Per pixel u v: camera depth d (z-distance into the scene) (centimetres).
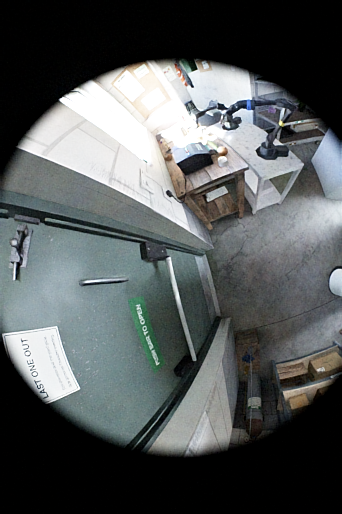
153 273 59.8
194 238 89.9
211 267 146.4
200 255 142.4
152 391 26.3
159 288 60.0
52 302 16.0
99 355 20.8
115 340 28.3
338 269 49.5
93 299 28.0
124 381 21.5
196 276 113.3
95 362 18.5
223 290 136.1
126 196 30.2
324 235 65.1
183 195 70.4
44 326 11.6
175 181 73.7
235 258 131.2
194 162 56.7
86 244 30.9
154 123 79.0
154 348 40.4
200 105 138.9
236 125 58.4
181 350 54.8
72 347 15.5
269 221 108.7
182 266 92.8
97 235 35.9
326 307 56.5
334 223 54.1
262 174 54.3
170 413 19.9
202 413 19.4
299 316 77.9
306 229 80.6
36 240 14.7
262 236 114.0
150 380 29.3
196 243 105.4
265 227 111.8
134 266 49.6
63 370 9.9
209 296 131.4
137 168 39.0
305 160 64.6
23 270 10.5
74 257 25.8
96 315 26.7
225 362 62.6
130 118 55.3
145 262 57.0
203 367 53.8
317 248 71.9
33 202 11.2
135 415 14.2
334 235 55.5
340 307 42.6
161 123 81.1
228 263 135.4
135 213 40.5
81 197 21.9
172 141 81.2
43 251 16.5
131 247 51.3
